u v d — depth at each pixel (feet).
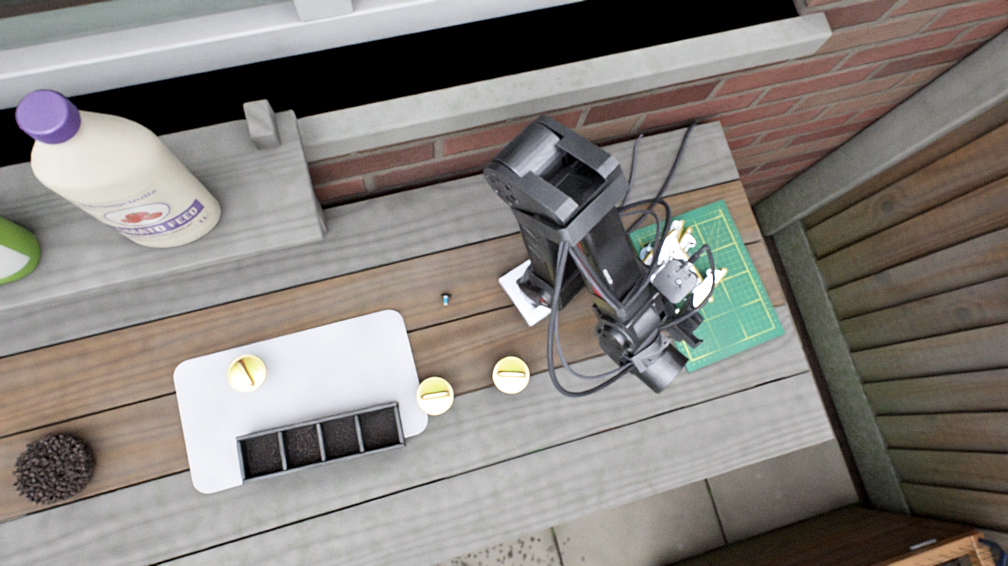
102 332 3.204
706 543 5.983
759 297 3.560
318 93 2.619
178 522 3.044
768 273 3.605
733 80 3.419
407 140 2.775
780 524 6.087
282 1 2.473
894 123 4.706
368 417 3.139
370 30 2.614
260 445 3.063
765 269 3.608
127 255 2.223
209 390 3.168
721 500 6.079
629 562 5.880
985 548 4.630
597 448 3.309
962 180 4.434
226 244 2.264
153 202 1.888
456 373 3.318
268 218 2.298
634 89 2.903
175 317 3.237
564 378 3.368
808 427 3.443
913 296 5.118
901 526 5.224
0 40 2.330
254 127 2.254
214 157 2.325
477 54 2.727
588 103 3.198
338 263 3.376
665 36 2.836
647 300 2.603
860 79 3.940
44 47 2.341
